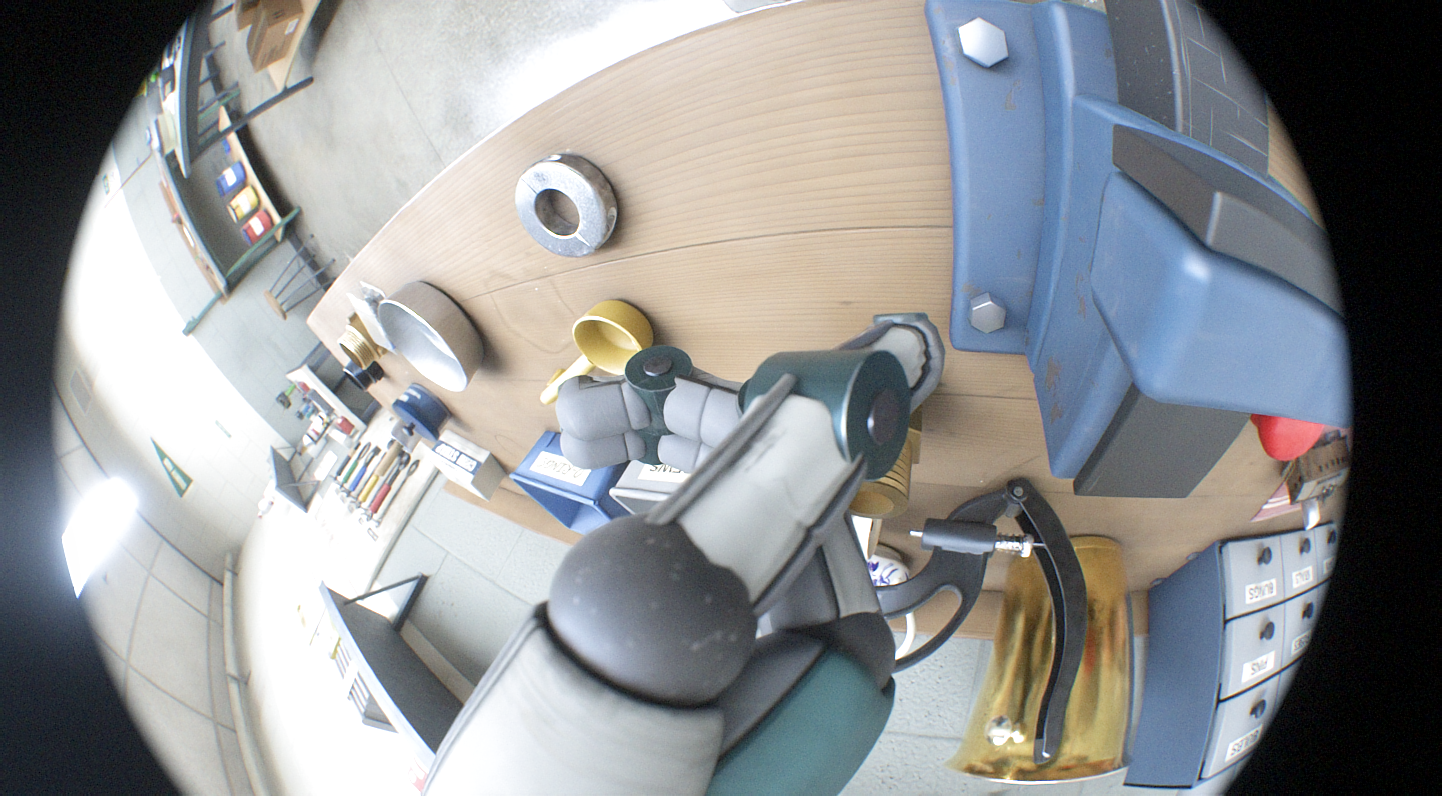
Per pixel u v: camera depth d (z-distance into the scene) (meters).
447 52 0.765
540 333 0.306
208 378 1.408
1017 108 0.075
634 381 0.078
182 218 0.728
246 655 0.786
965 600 0.204
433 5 0.593
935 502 0.298
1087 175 0.057
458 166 0.189
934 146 0.112
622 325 0.226
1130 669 0.143
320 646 0.727
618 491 0.312
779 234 0.173
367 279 0.340
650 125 0.146
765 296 0.205
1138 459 0.070
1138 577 0.263
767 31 0.099
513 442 0.558
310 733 0.493
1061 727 0.110
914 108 0.104
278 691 0.614
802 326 0.212
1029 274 0.120
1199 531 0.163
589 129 0.154
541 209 0.191
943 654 0.400
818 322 0.206
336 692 0.596
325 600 0.542
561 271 0.241
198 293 1.195
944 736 0.325
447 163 1.181
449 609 0.708
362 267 0.324
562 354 0.319
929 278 0.159
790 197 0.156
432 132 1.062
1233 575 0.106
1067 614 0.153
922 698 0.372
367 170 1.283
